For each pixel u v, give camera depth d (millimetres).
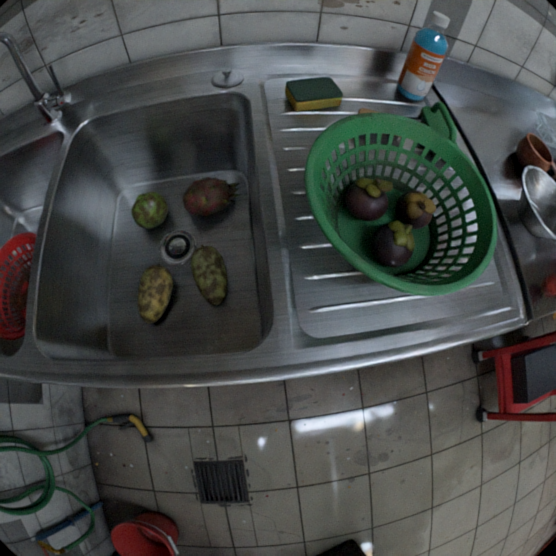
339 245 316
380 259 397
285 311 399
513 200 484
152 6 380
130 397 1131
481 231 351
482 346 1240
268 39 513
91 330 556
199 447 1081
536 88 549
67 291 487
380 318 406
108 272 665
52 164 597
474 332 394
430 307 413
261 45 511
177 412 1125
